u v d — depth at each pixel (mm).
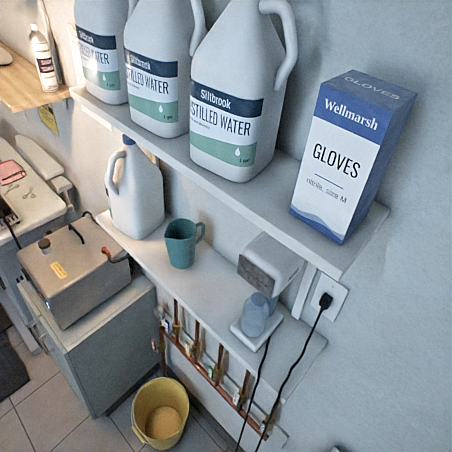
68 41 1141
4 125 2253
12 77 1307
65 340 1288
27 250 1312
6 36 1513
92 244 1370
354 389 858
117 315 1397
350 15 500
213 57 503
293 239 507
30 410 1753
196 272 966
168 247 916
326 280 756
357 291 717
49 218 1534
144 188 943
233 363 1291
